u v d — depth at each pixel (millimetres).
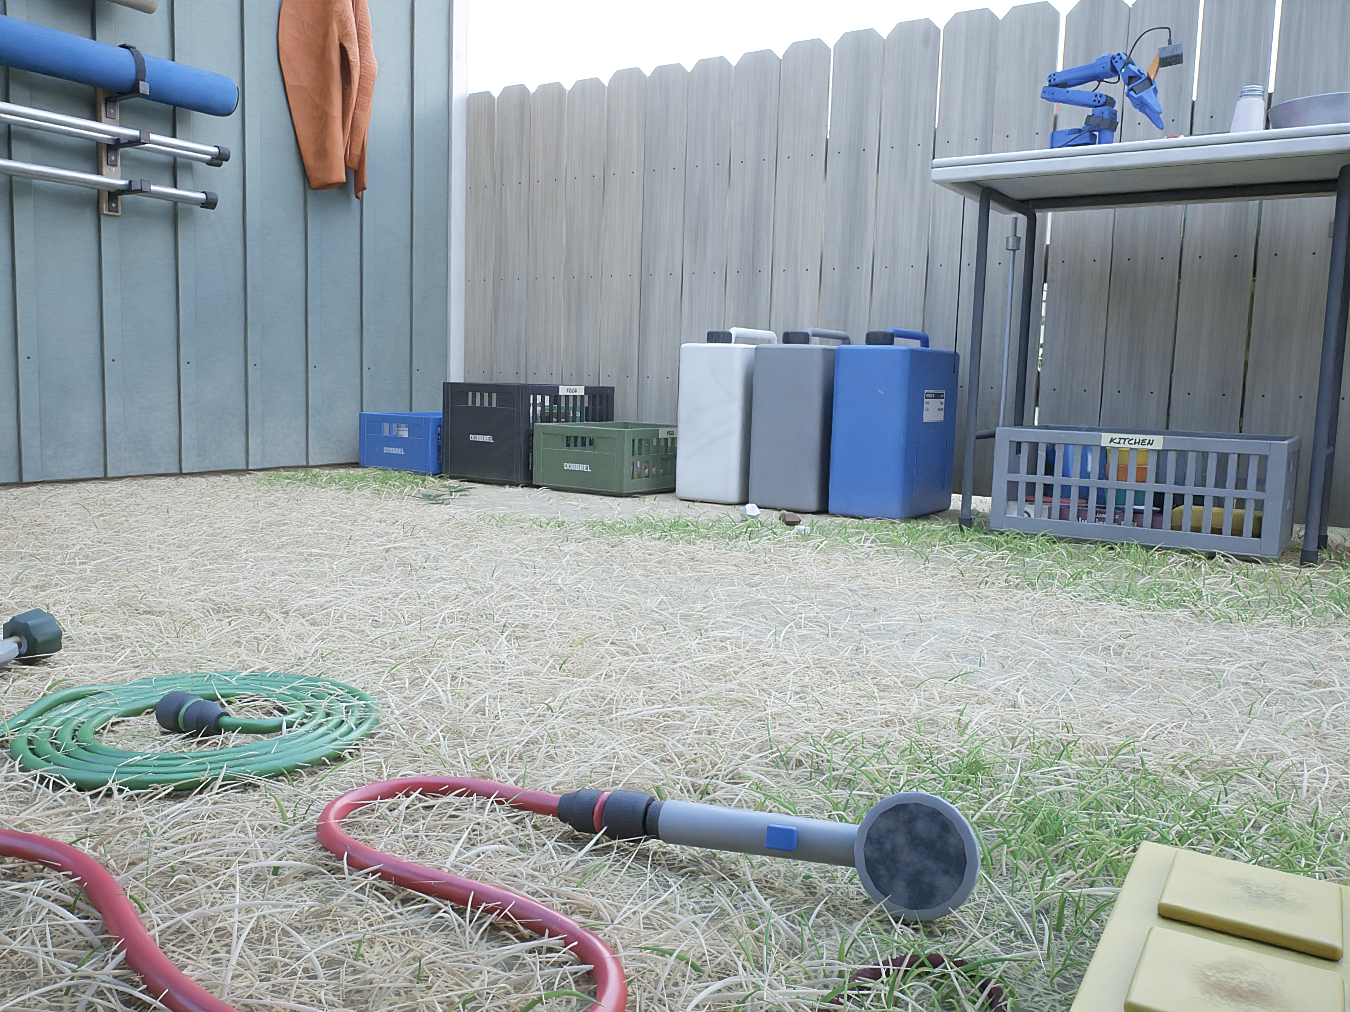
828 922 614
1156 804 800
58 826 711
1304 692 1111
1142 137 2463
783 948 584
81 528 1922
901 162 2782
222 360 2955
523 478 2911
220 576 1582
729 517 2422
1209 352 2422
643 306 3257
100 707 912
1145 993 441
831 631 1299
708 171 3098
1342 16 2238
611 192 3290
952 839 610
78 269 2618
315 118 3067
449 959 545
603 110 3286
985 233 2204
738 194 3049
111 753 810
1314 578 1737
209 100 2707
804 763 856
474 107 3571
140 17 2689
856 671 1140
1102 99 2198
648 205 3221
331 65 3013
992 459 2707
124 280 2713
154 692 958
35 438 2556
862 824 632
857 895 650
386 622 1250
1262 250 2349
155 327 2790
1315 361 2309
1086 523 2139
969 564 1850
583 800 709
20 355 2512
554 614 1336
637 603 1440
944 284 2741
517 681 1082
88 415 2668
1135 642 1338
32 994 501
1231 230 2380
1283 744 922
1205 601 1602
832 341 2923
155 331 2791
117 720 893
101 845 688
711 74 3069
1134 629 1394
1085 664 1227
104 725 891
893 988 516
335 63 3015
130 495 2369
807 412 2508
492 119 3531
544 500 2619
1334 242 1897
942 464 2595
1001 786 837
